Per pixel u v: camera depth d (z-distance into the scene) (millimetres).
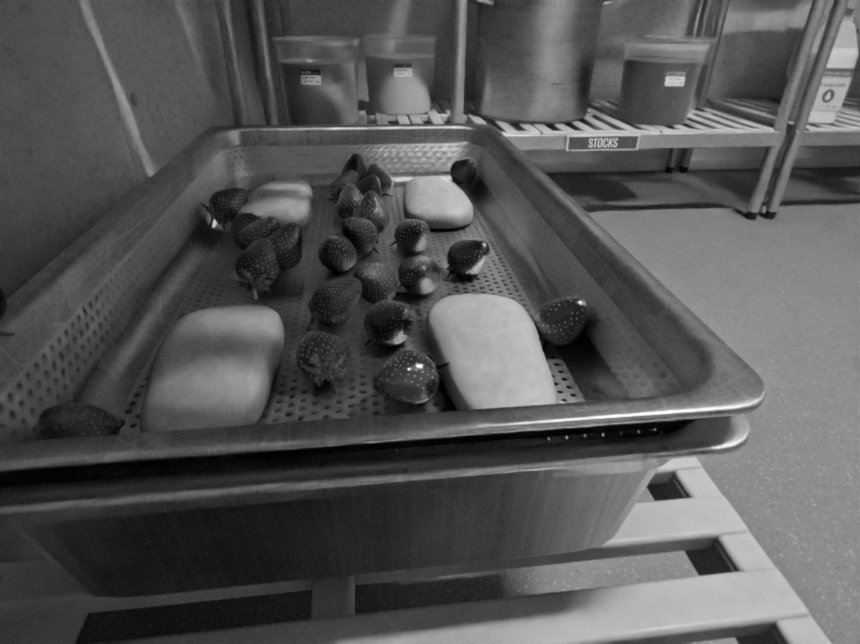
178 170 469
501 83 1243
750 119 1741
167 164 471
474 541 250
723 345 233
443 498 226
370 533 236
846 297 1011
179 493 185
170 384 271
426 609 255
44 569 269
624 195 1529
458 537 246
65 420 223
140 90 719
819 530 561
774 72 1675
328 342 297
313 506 219
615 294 310
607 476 231
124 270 348
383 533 237
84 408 235
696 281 1061
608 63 1602
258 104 1514
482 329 315
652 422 213
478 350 297
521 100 1238
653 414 194
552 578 510
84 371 288
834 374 799
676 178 1684
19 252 456
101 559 224
